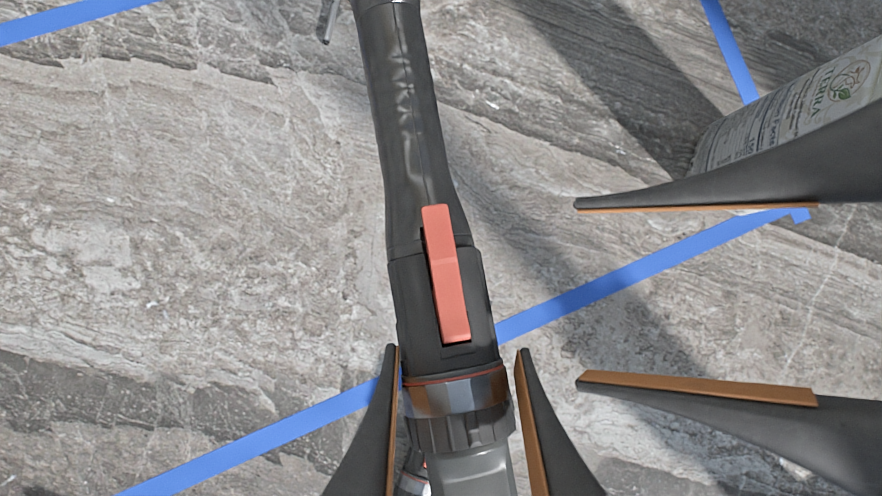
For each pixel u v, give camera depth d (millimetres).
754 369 589
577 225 578
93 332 506
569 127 588
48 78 522
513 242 567
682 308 585
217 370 517
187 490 504
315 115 553
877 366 608
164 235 522
